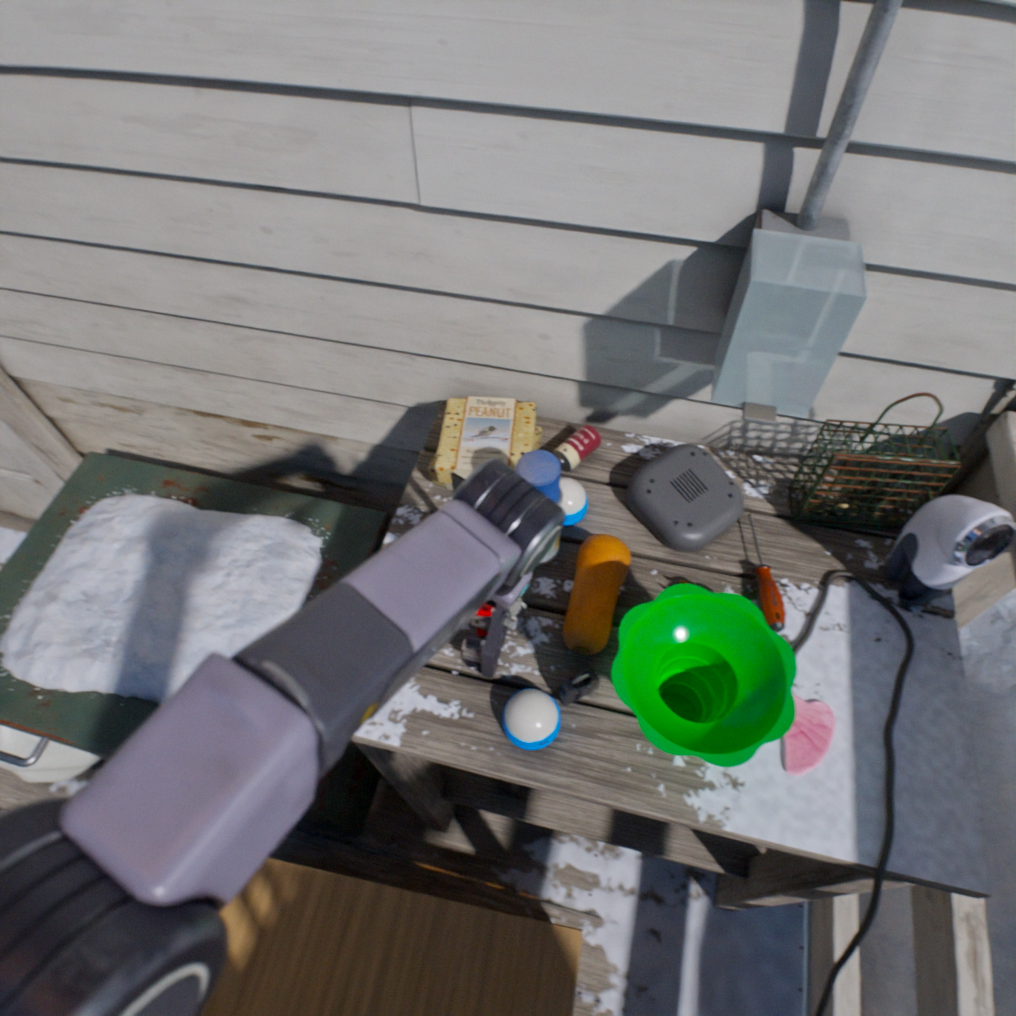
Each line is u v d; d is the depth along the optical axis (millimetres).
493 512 370
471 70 546
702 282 661
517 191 626
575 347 775
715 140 552
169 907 193
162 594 910
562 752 624
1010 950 859
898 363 688
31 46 619
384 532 1050
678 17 483
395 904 722
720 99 518
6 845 189
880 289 621
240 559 937
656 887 1230
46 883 183
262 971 689
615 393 826
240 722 222
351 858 1269
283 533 980
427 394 907
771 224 562
